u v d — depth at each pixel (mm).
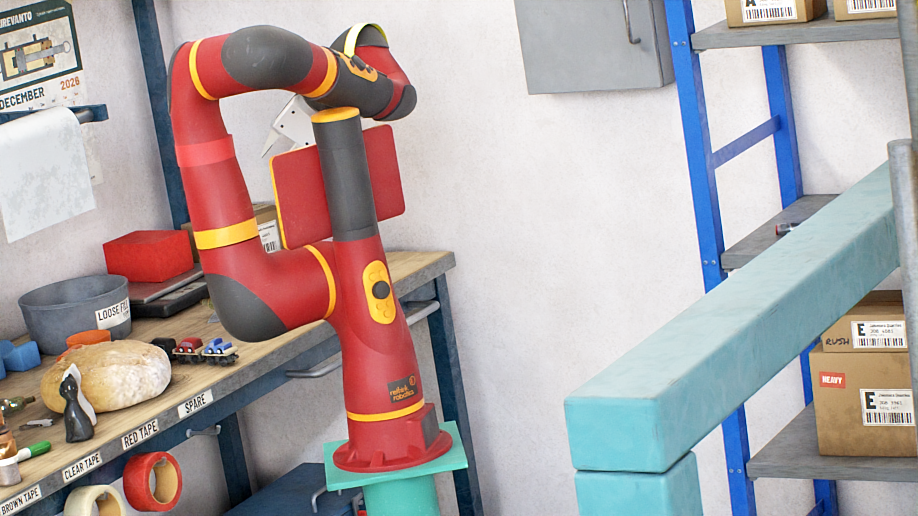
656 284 4387
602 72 4212
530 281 4549
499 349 4643
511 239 4543
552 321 4549
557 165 4428
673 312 4385
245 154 4851
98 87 4644
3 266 4396
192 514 4921
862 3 3556
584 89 4245
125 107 4721
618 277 4431
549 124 4409
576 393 1606
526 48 4287
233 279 3561
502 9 4385
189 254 4543
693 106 3731
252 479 5114
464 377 4714
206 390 3814
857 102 4028
